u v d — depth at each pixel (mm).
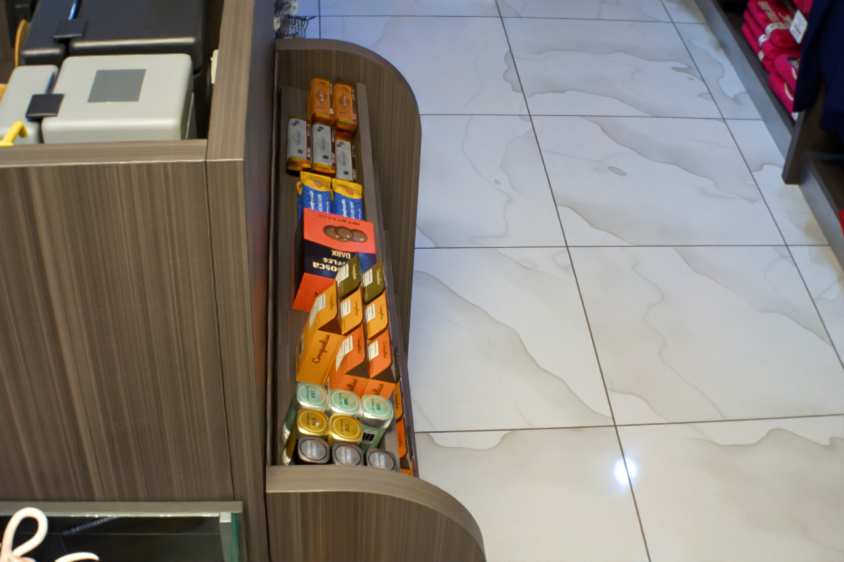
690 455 2490
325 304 1332
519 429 2529
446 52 3718
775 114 3422
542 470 2444
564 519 2348
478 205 3117
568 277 2915
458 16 3909
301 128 1697
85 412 1058
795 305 2879
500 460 2460
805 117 3122
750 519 2361
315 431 1220
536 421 2548
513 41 3797
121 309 979
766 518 2364
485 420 2543
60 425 1068
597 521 2347
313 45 1809
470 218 3073
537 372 2661
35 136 1056
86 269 948
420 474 2421
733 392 2639
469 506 2364
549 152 3322
